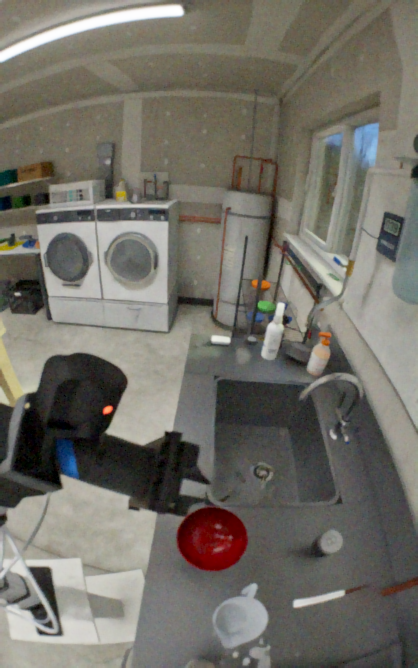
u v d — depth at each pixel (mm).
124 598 897
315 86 1133
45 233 2358
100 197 2600
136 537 1214
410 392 560
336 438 794
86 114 2219
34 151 2449
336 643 269
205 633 337
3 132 2248
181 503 211
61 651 554
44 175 2462
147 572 459
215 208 2798
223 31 860
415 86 363
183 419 863
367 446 723
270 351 1120
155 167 2583
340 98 867
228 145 2387
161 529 557
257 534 551
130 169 2606
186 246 3078
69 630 314
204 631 342
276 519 584
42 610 293
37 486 166
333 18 496
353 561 452
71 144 2428
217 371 1071
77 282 2646
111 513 1318
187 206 2813
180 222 2923
